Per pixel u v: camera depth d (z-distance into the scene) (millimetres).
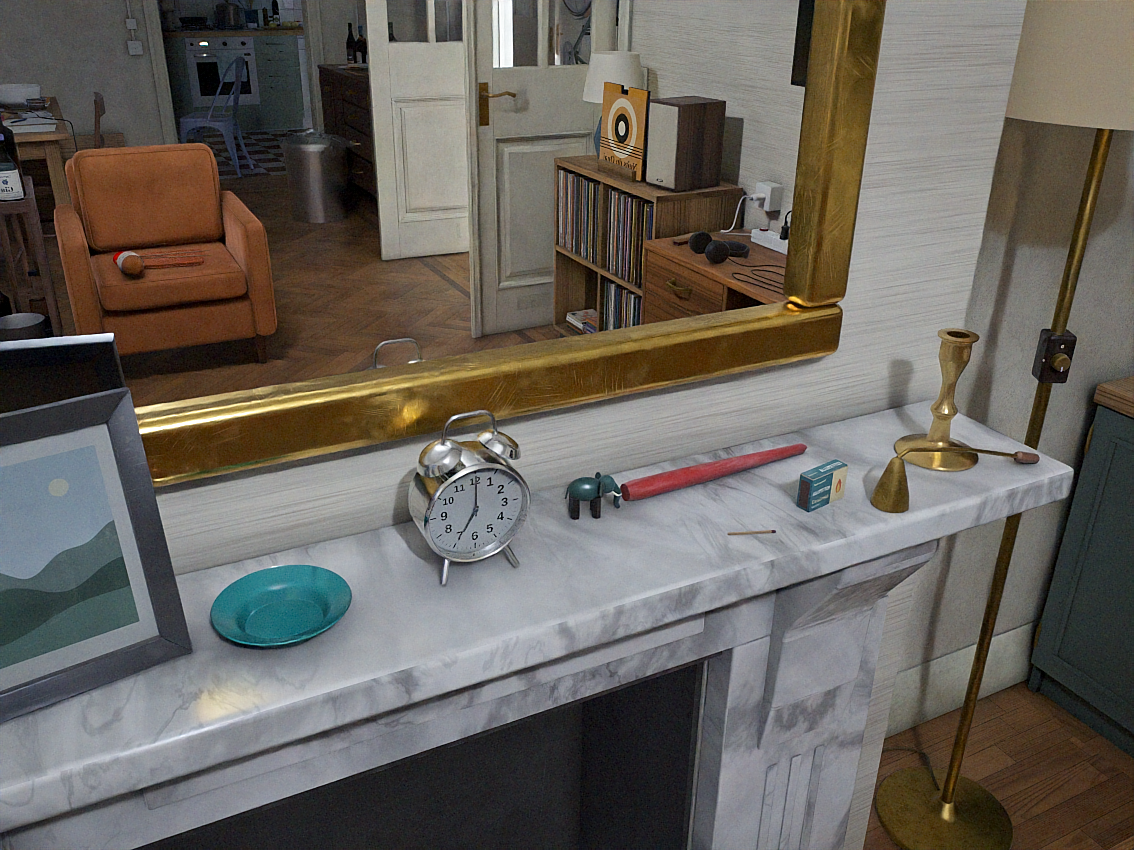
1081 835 1953
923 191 1112
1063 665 2218
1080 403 2070
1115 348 2051
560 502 998
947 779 1940
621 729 1497
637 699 1428
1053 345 1533
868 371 1184
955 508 1009
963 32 1050
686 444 1096
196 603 834
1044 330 1553
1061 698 2285
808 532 952
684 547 925
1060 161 1756
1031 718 2254
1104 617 2105
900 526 978
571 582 870
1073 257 1491
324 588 827
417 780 1514
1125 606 2056
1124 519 2021
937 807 1964
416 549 915
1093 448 2054
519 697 1059
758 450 1110
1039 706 2291
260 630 796
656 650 1129
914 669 2160
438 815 1563
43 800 664
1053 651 2235
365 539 930
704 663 1257
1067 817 1994
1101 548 2081
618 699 1487
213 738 707
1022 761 2132
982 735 2203
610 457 1053
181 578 867
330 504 921
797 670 1228
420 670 770
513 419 978
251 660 768
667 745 1370
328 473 908
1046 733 2211
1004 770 2108
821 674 1255
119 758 680
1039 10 1291
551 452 1015
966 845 1904
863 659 1322
